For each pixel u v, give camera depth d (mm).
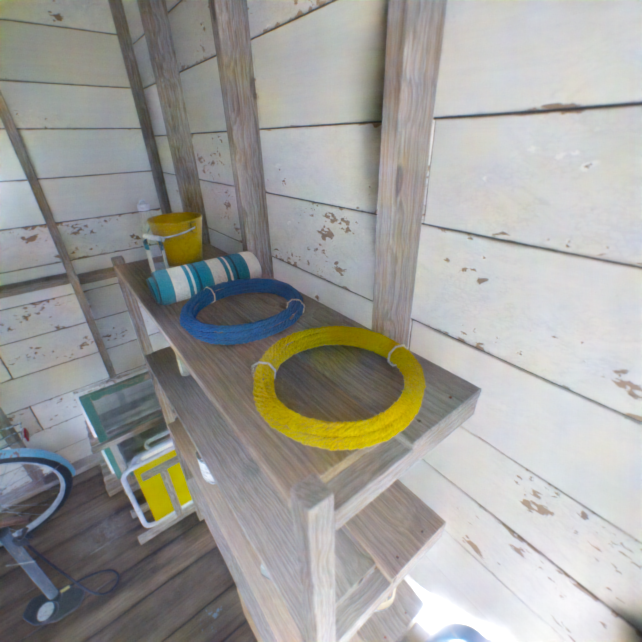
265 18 829
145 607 1564
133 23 1515
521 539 712
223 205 1374
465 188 569
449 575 951
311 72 764
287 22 780
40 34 1473
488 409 673
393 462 463
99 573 1692
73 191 1726
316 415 519
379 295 689
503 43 466
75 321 1945
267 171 1034
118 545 1803
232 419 516
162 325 783
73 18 1516
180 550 1771
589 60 406
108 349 2112
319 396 557
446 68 534
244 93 931
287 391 570
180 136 1379
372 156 701
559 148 452
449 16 508
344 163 770
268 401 488
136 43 1572
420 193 622
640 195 406
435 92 553
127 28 1566
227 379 602
